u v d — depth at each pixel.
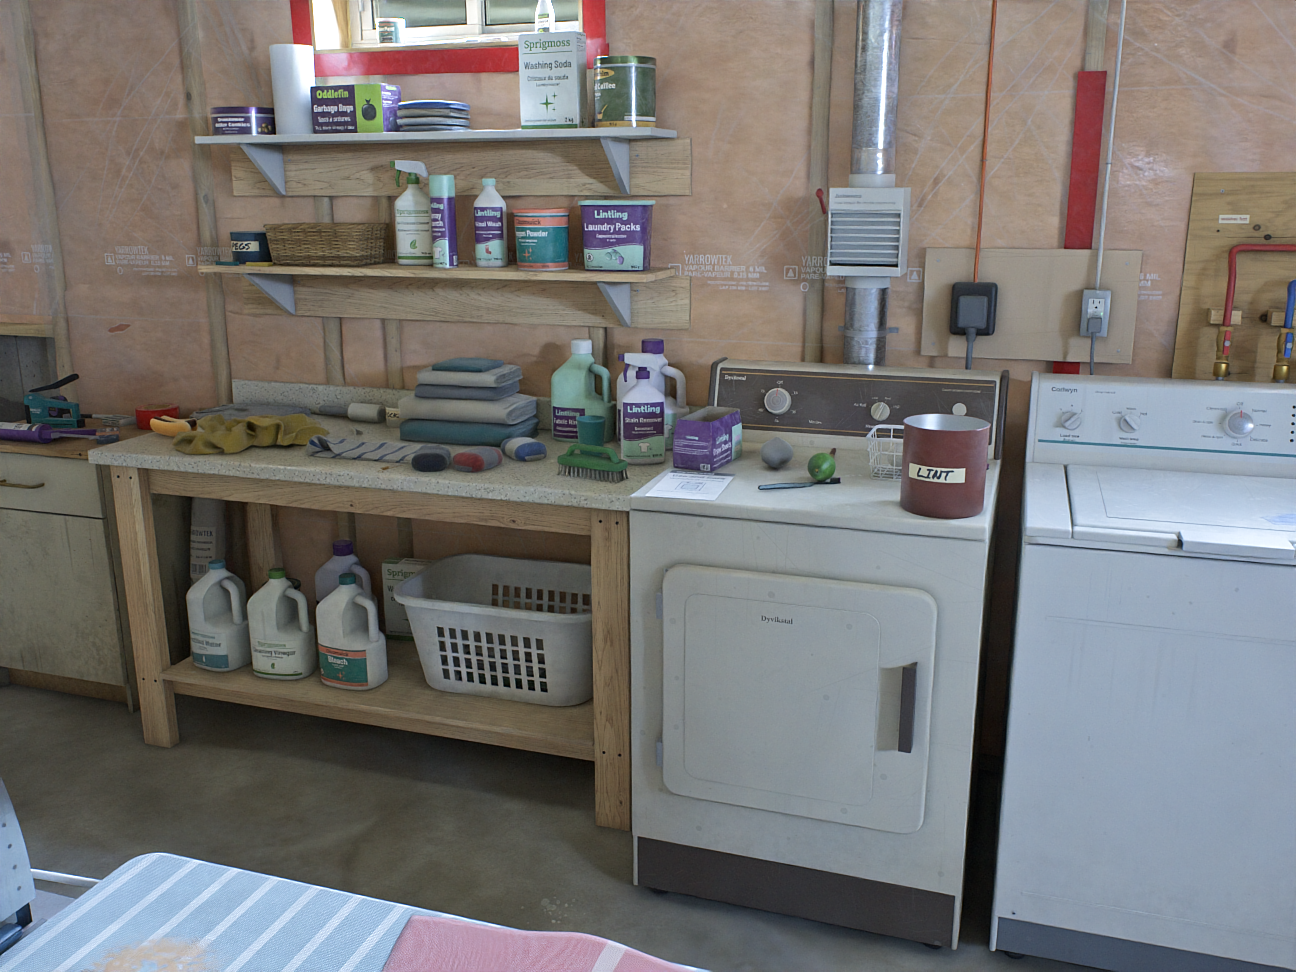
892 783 2.189
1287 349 2.446
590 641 2.836
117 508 3.017
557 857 2.644
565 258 2.905
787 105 2.776
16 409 3.949
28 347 3.874
